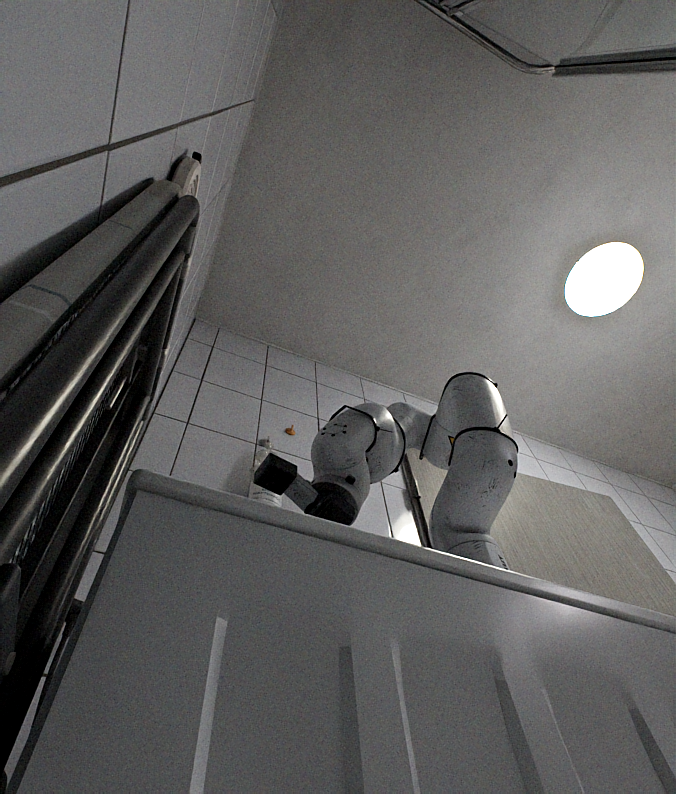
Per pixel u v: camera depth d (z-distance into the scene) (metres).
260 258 1.807
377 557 0.329
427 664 0.280
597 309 1.880
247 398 1.623
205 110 0.702
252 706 0.227
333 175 1.652
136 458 1.214
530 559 1.432
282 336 1.987
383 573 0.320
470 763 0.246
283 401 1.696
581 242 1.787
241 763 0.207
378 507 1.433
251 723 0.221
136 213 0.395
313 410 1.726
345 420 0.704
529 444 2.222
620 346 2.030
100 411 0.537
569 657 0.324
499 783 0.244
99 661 0.212
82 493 0.529
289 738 0.222
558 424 2.255
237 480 1.292
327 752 0.224
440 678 0.277
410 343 2.012
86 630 0.220
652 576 1.556
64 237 0.324
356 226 1.746
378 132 1.581
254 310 1.922
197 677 0.223
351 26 1.428
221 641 0.244
